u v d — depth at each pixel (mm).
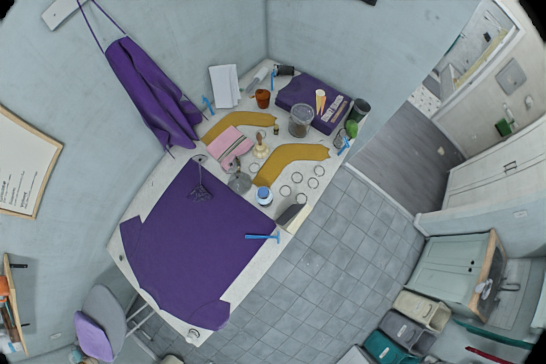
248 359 1168
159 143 750
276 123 847
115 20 222
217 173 791
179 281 666
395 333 916
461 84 1264
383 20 388
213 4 435
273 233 718
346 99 806
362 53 600
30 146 180
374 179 1577
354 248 1425
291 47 822
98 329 450
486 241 567
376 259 1384
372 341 1065
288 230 546
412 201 1502
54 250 363
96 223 592
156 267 682
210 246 706
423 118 1773
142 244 710
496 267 489
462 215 805
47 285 308
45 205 295
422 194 1514
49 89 174
